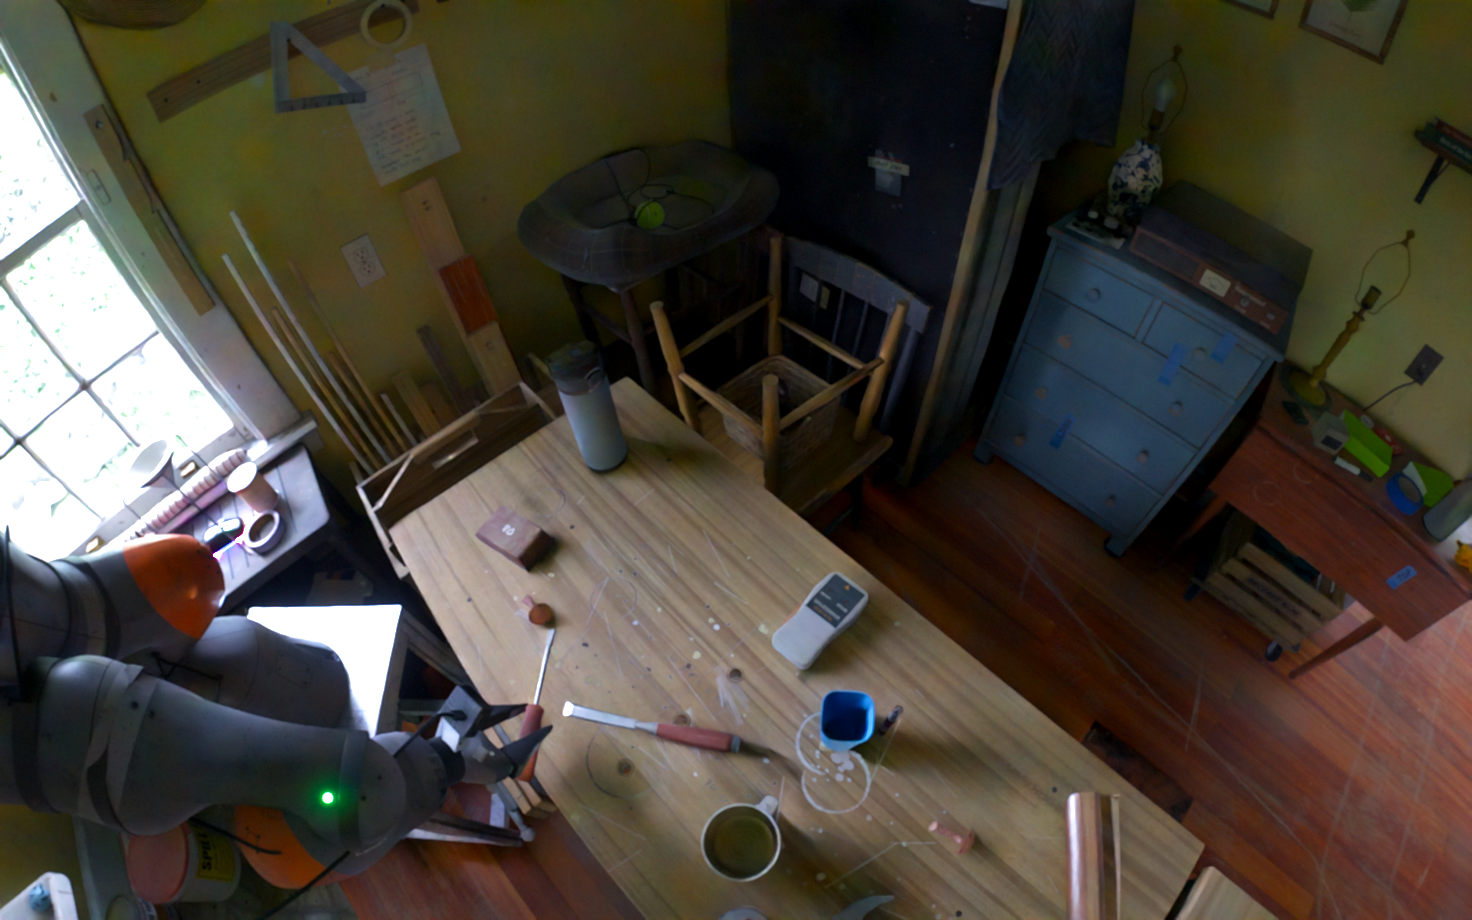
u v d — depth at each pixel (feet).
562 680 2.552
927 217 4.087
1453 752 3.552
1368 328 3.563
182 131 2.226
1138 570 5.603
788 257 4.617
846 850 2.055
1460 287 2.660
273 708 2.281
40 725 0.711
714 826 1.998
